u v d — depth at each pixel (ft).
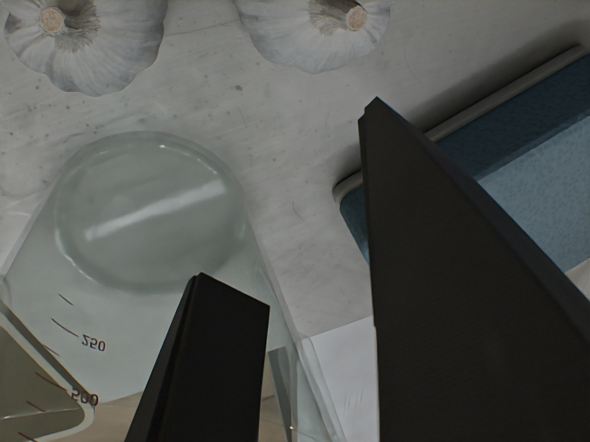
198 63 0.618
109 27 0.441
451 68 0.703
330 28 0.478
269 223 0.797
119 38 0.454
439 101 0.732
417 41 0.666
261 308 0.290
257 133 0.697
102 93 0.525
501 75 0.728
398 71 0.688
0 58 0.550
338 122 0.716
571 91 0.649
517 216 0.679
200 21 0.587
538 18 0.682
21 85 0.576
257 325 0.280
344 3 0.443
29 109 0.597
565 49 0.724
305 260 0.863
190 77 0.627
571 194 0.680
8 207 0.670
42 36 0.424
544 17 0.683
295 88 0.670
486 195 0.168
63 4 0.404
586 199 0.694
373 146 0.168
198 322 0.254
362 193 0.726
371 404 1.822
